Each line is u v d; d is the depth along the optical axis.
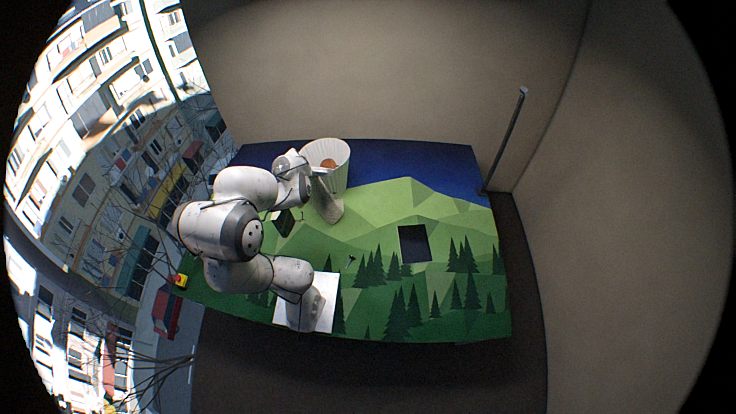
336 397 1.269
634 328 0.494
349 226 1.165
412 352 1.452
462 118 1.597
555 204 1.467
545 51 0.967
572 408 0.706
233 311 0.908
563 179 1.350
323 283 0.982
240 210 0.355
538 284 1.624
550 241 1.519
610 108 0.730
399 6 0.954
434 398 1.229
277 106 1.601
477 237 1.093
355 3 0.951
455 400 1.199
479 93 1.391
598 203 0.968
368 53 1.244
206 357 1.369
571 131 1.183
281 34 1.106
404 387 1.300
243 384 1.277
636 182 0.618
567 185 1.304
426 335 0.842
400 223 1.163
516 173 2.001
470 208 1.199
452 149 1.493
